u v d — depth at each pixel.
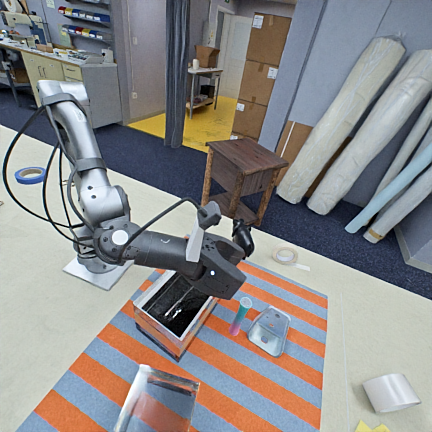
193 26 4.554
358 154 2.233
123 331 0.551
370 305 0.725
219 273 0.400
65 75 2.994
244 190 1.837
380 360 0.594
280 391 0.503
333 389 0.525
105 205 0.369
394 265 2.114
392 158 2.494
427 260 2.070
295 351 0.575
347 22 2.096
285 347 0.579
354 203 2.914
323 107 2.516
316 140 2.323
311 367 0.551
